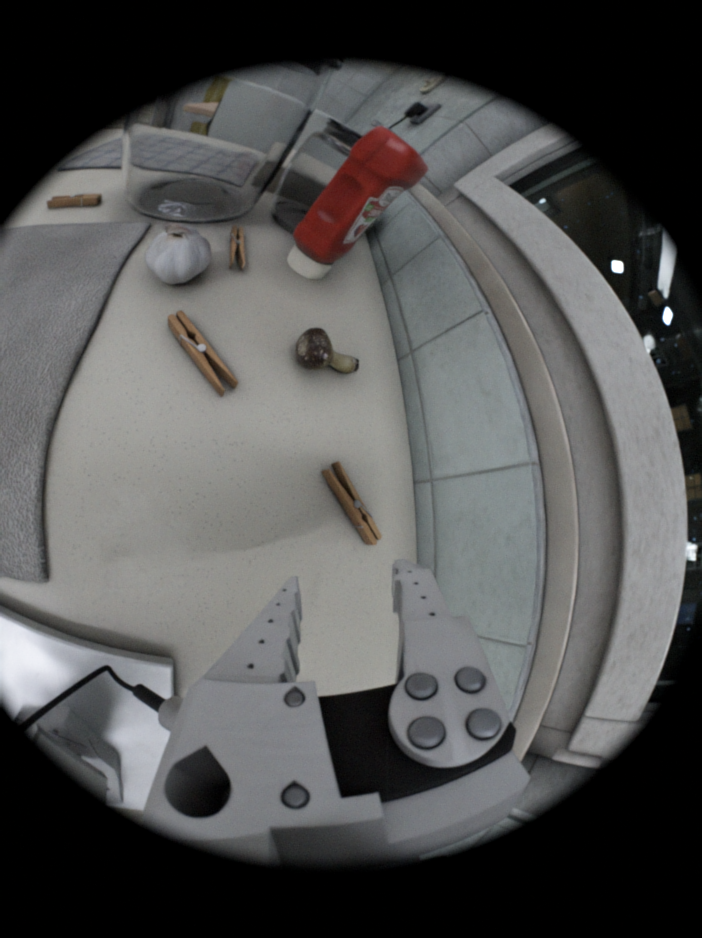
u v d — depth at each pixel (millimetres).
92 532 83
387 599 187
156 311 117
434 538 207
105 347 95
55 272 60
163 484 112
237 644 53
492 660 130
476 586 162
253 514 139
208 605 112
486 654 136
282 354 170
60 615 58
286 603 76
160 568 102
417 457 233
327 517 168
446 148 147
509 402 152
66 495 76
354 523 176
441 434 209
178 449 120
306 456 168
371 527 176
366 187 96
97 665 56
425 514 219
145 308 112
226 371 132
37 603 50
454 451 197
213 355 128
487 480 168
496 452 162
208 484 127
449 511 196
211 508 126
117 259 91
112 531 90
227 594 120
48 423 69
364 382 216
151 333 114
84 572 75
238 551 130
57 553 67
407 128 175
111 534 89
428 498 218
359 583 174
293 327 181
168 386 120
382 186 94
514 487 147
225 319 147
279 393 164
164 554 105
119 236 89
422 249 217
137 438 106
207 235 142
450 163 178
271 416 157
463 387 189
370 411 213
